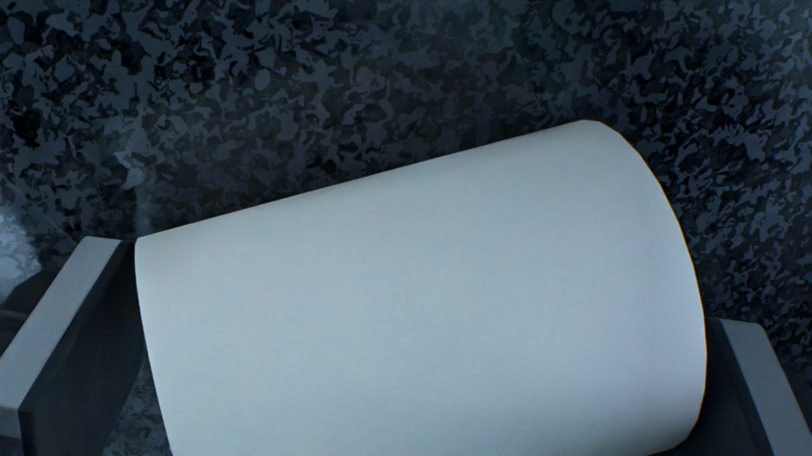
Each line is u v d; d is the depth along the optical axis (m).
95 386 0.102
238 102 0.110
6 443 0.085
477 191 0.089
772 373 0.079
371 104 0.110
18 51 0.107
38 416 0.085
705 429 0.084
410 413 0.085
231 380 0.088
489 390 0.084
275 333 0.088
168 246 0.100
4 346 0.099
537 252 0.083
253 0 0.103
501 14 0.102
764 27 0.101
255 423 0.088
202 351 0.089
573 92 0.107
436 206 0.089
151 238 0.104
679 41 0.103
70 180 0.117
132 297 0.113
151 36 0.105
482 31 0.104
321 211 0.095
